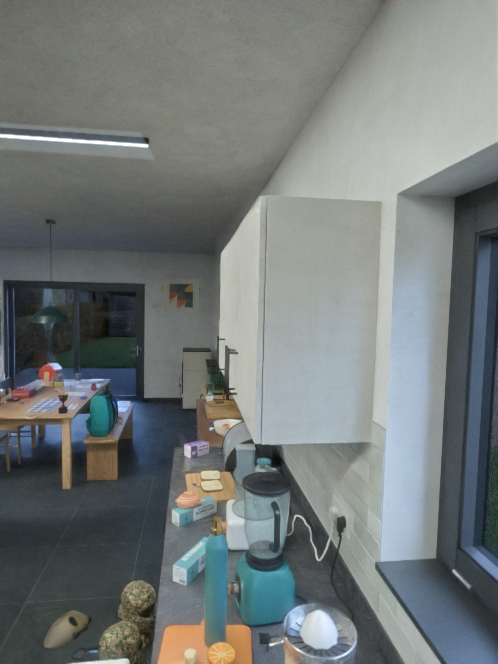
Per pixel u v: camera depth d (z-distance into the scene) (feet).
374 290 4.121
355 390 4.166
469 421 3.575
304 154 6.899
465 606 3.419
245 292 4.888
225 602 3.784
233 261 6.298
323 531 5.530
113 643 6.567
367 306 4.123
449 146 3.017
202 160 8.795
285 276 3.998
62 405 13.784
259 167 9.167
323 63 5.151
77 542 10.888
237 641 3.872
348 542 4.757
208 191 11.260
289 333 4.041
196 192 11.391
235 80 5.592
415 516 4.018
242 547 5.311
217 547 3.702
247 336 4.670
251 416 4.296
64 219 15.717
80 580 9.422
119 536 11.207
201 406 14.372
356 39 4.671
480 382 3.563
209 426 12.091
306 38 4.673
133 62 5.222
